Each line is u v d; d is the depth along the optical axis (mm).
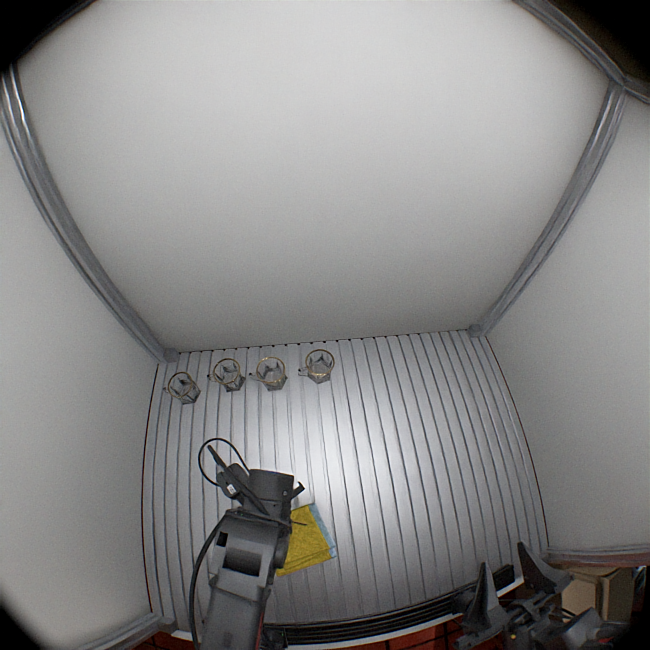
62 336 331
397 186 396
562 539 370
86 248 360
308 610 377
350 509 534
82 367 386
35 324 257
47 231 262
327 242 493
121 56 117
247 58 189
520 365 665
